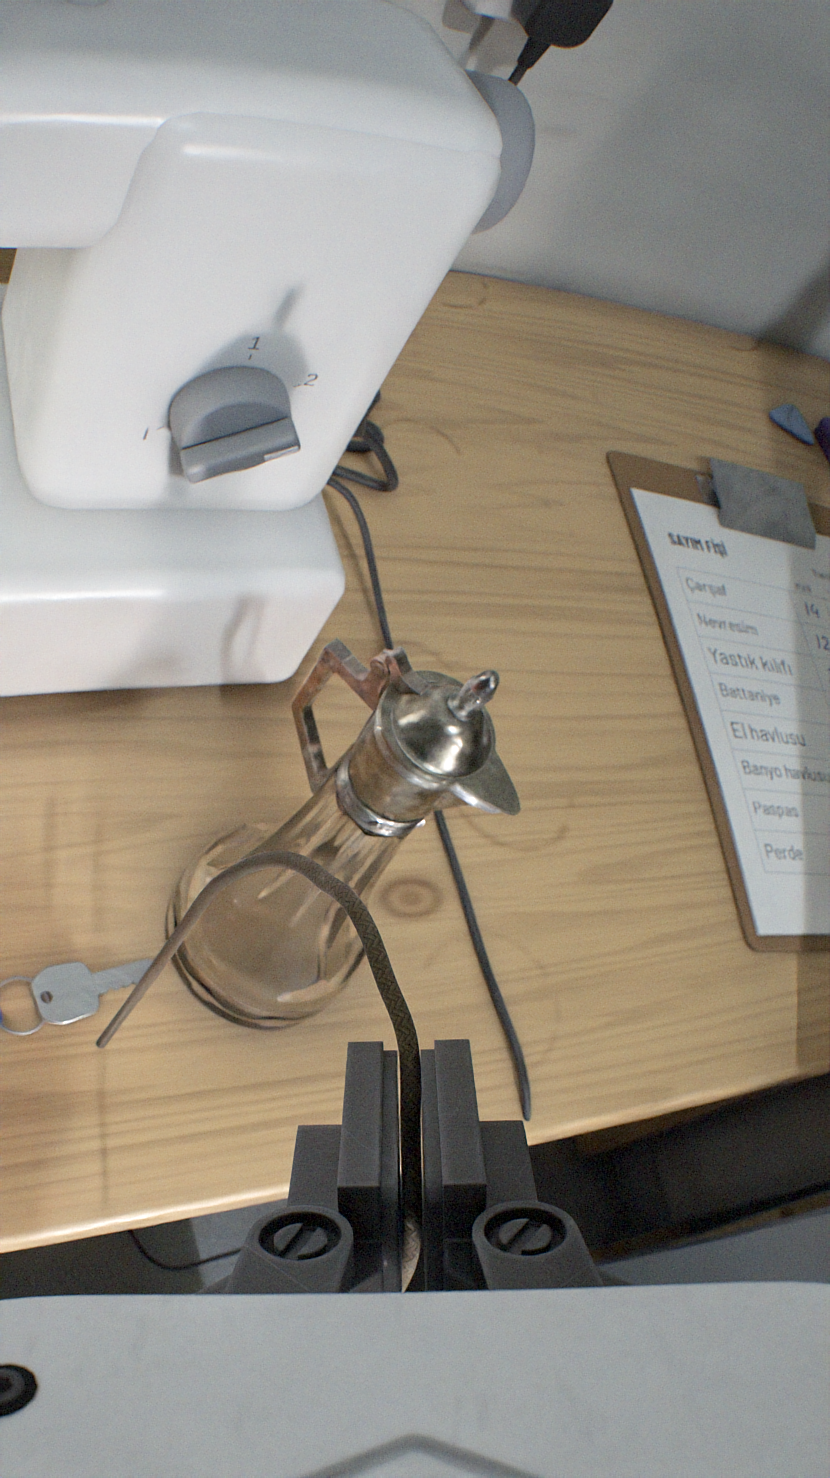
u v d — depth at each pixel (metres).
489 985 0.519
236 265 0.322
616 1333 0.094
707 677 0.631
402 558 0.585
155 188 0.285
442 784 0.333
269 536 0.451
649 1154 1.352
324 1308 0.100
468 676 0.575
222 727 0.516
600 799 0.580
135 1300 0.102
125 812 0.487
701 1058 0.552
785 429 0.761
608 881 0.565
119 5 0.259
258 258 0.321
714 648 0.641
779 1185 1.163
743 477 0.694
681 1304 0.097
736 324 0.788
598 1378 0.089
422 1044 0.502
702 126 0.580
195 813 0.498
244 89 0.265
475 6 0.441
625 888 0.568
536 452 0.651
